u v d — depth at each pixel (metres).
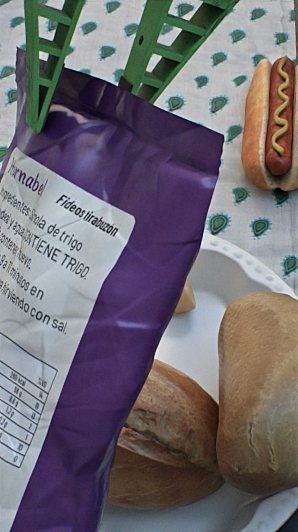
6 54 0.842
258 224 0.714
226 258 0.636
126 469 0.499
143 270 0.338
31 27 0.352
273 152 0.701
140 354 0.343
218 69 0.837
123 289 0.339
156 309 0.339
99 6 0.895
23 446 0.370
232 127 0.779
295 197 0.735
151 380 0.522
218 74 0.833
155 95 0.380
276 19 0.890
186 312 0.646
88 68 0.832
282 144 0.707
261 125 0.725
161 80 0.381
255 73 0.782
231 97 0.805
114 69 0.833
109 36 0.864
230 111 0.793
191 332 0.635
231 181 0.744
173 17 0.373
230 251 0.636
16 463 0.370
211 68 0.838
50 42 0.369
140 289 0.338
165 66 0.386
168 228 0.331
